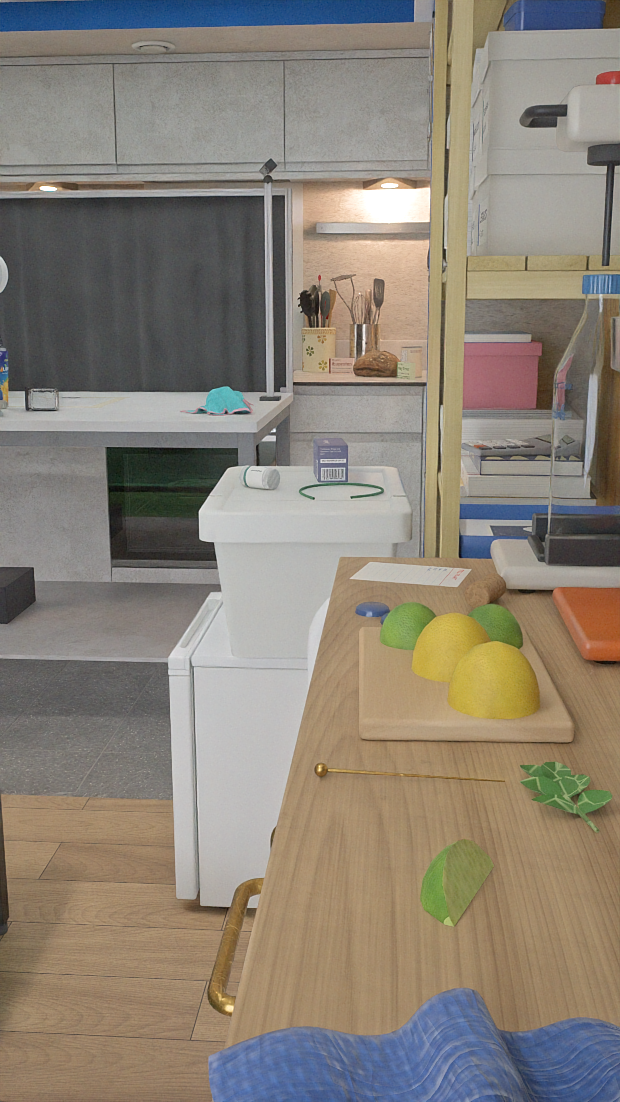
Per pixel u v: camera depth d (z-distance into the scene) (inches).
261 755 80.97
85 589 144.26
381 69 148.64
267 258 127.45
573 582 39.08
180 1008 73.10
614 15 60.77
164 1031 70.79
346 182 165.90
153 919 83.67
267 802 81.75
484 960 17.54
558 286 47.81
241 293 140.54
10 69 152.42
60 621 129.76
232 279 140.59
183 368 143.49
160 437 109.41
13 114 153.53
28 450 152.29
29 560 155.80
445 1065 14.23
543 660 32.23
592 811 22.66
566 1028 15.47
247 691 79.95
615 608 34.78
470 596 37.60
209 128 152.06
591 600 35.72
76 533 154.37
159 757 113.53
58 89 152.42
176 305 141.71
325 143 151.29
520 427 67.95
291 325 139.92
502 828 21.94
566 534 39.39
